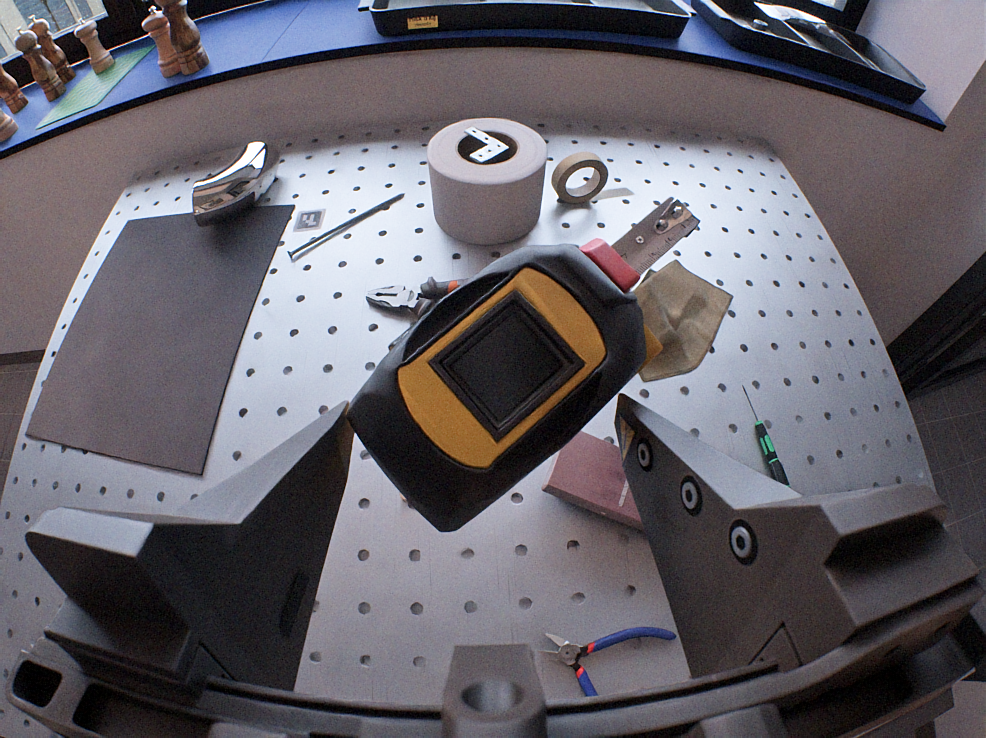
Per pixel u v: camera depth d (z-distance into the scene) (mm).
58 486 429
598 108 811
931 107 736
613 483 418
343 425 117
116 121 678
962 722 657
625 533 437
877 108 711
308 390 509
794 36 725
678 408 504
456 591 409
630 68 729
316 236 626
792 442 482
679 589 91
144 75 691
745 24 806
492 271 107
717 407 504
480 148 605
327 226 636
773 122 808
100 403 487
